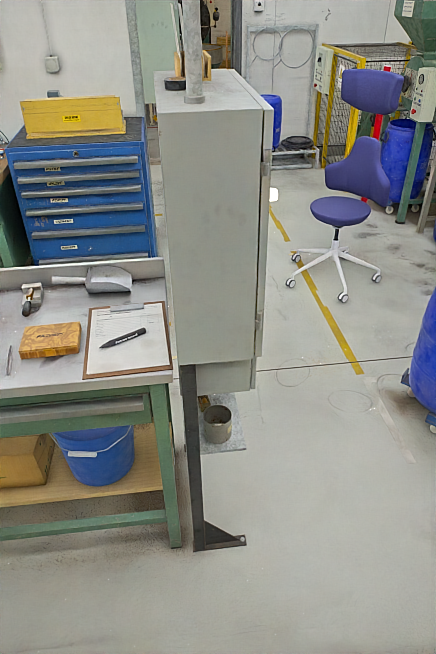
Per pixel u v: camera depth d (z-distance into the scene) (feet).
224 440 4.999
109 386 4.075
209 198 3.249
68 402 4.249
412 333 9.178
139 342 4.401
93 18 8.694
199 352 4.003
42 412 4.155
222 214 3.327
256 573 5.531
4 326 4.661
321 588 5.383
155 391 4.281
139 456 6.007
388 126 12.899
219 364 4.251
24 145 8.104
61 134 8.468
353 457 6.843
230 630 5.048
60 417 4.193
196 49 2.921
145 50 8.578
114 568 5.600
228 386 4.416
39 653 4.894
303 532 5.931
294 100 17.045
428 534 5.882
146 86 8.915
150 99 9.051
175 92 3.413
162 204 14.569
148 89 8.948
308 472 6.648
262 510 6.185
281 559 5.660
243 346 4.023
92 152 8.179
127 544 5.837
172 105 3.065
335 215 9.585
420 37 11.350
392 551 5.716
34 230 8.842
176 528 5.535
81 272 5.220
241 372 4.336
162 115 2.913
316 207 9.925
